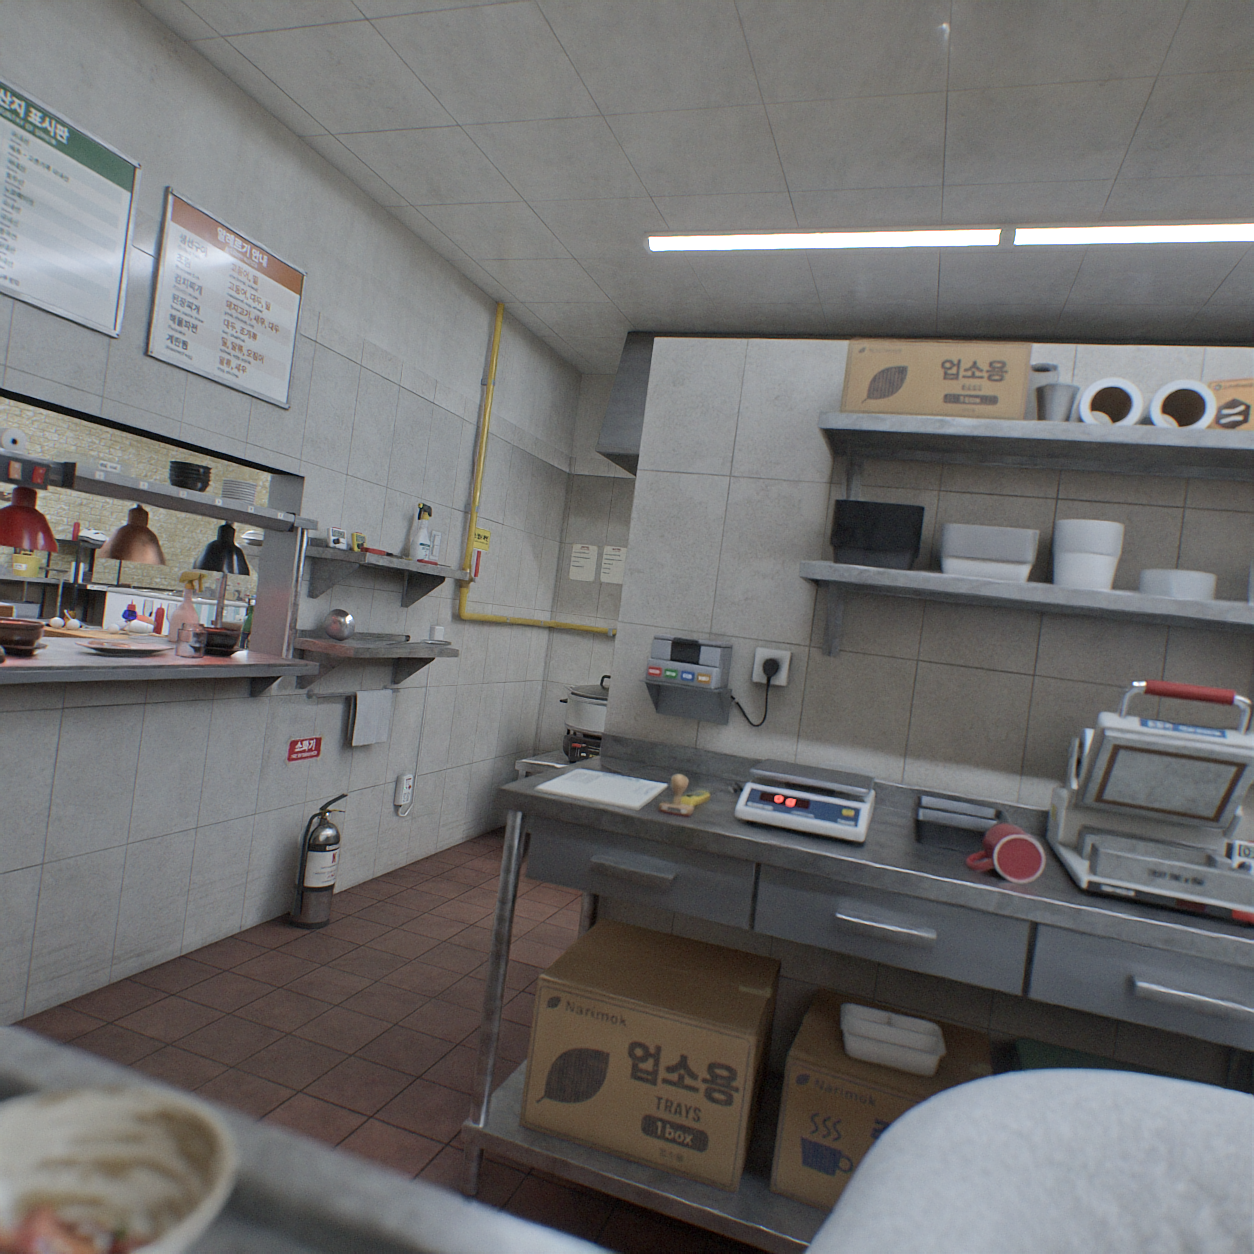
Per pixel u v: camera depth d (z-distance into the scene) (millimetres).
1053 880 1529
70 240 2088
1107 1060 1706
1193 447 1727
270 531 3000
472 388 3923
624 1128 1678
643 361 4092
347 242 3024
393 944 2996
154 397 2370
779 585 2154
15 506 2117
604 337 4327
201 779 2694
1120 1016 1366
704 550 2218
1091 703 1923
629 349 4141
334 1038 2329
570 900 3692
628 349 4142
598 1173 1630
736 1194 1614
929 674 2033
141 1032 2237
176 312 2393
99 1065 578
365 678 3430
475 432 3995
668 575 2246
